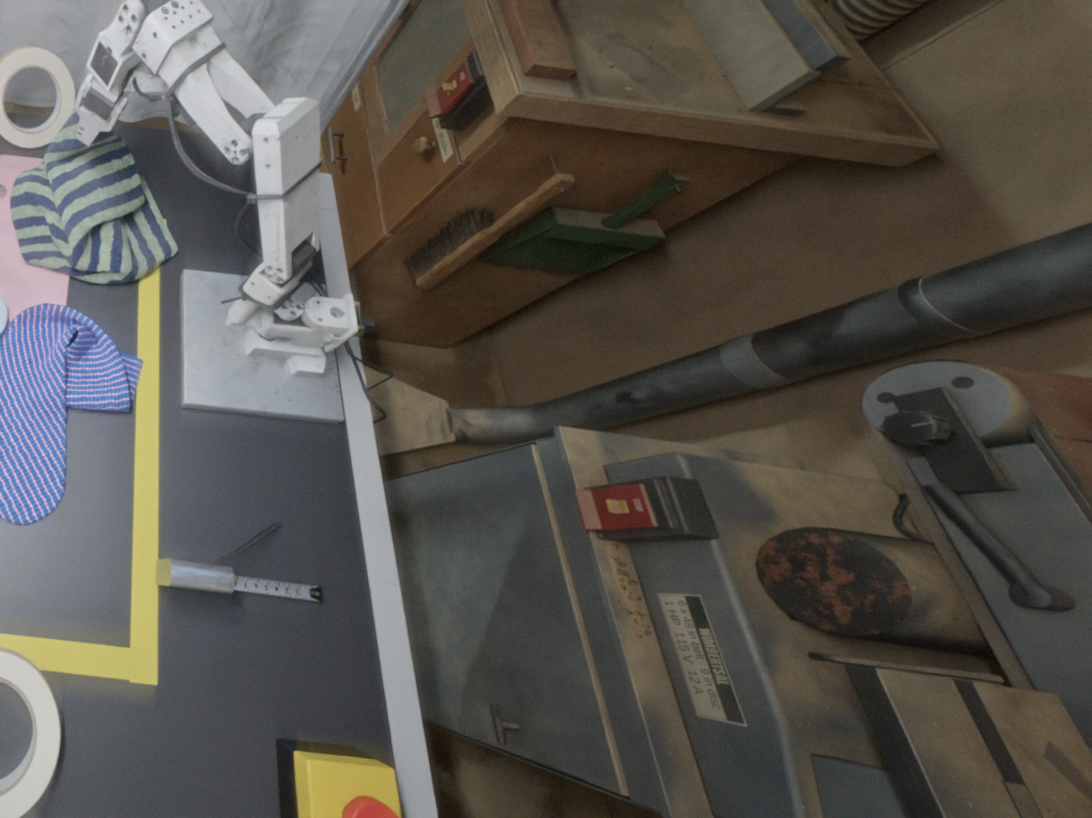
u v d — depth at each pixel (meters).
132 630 0.448
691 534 0.653
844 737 0.576
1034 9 0.742
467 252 1.057
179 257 0.616
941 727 0.425
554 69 0.742
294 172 0.381
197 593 0.463
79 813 0.395
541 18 0.785
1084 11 0.704
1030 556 0.486
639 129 0.765
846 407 0.866
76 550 0.474
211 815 0.398
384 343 1.582
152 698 0.428
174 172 0.672
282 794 0.399
